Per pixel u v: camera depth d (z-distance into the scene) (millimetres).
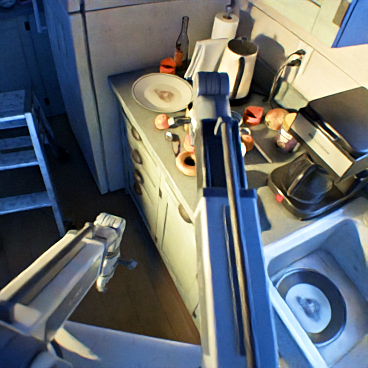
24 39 1802
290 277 999
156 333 1522
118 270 1699
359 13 605
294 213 919
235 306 373
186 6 1226
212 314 369
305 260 1061
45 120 1684
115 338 515
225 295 380
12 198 1580
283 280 987
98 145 1594
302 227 911
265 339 362
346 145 683
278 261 914
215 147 485
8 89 2011
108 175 1829
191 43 1383
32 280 431
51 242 1760
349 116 740
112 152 1687
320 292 988
